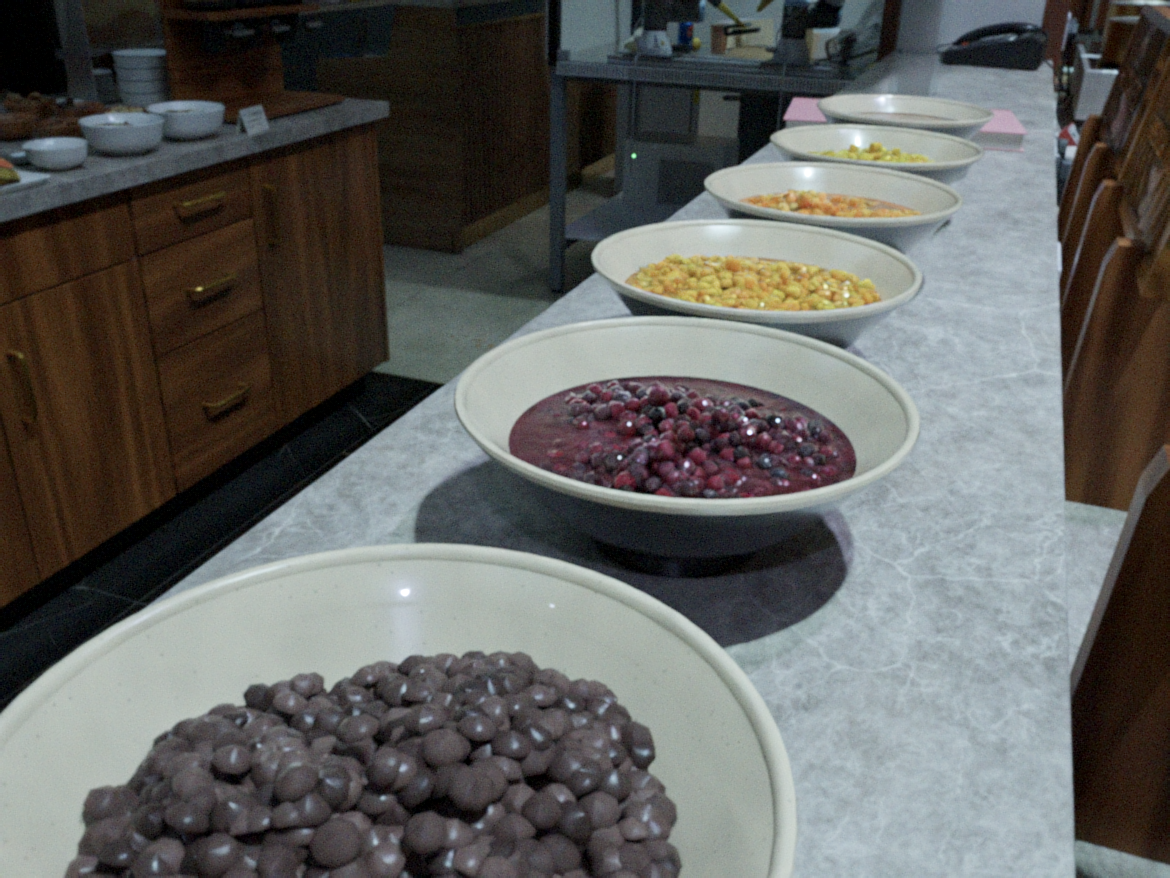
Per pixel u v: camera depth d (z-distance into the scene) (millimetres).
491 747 288
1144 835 518
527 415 522
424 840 255
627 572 485
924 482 571
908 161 1057
